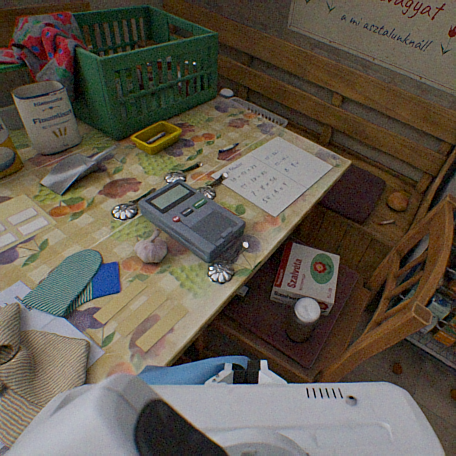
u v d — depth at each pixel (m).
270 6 1.413
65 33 0.762
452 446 1.151
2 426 0.388
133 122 0.853
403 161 1.489
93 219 0.651
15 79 1.204
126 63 0.752
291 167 0.912
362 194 1.313
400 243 0.870
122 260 0.598
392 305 1.405
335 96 1.443
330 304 0.858
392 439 0.152
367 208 1.262
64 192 0.685
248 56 1.561
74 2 1.262
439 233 0.695
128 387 0.078
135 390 0.080
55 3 1.213
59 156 0.761
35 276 0.541
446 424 1.202
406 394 0.190
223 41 1.574
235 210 0.751
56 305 0.500
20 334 0.468
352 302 0.975
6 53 0.736
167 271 0.601
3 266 0.542
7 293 0.510
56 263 0.566
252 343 0.825
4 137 0.644
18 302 0.504
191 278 0.601
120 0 1.455
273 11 1.419
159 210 0.644
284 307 0.893
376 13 1.216
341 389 0.190
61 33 0.731
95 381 0.451
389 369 1.315
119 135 0.833
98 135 0.847
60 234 0.610
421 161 1.384
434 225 0.750
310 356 0.809
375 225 1.248
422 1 1.122
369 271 1.366
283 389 0.186
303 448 0.145
